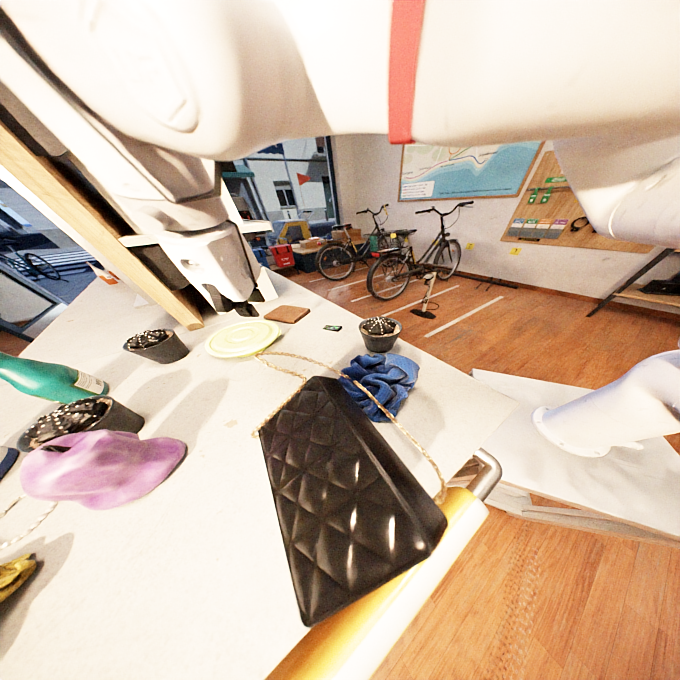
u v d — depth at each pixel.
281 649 0.150
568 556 0.652
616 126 0.097
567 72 0.076
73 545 0.204
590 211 0.187
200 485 0.242
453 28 0.083
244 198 2.629
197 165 0.149
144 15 0.067
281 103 0.114
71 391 0.325
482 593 0.601
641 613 0.559
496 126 0.097
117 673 0.146
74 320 0.651
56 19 0.073
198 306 0.690
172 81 0.079
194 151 0.109
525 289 2.387
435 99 0.105
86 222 0.339
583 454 0.377
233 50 0.078
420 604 0.205
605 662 0.504
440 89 0.099
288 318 0.551
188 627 0.160
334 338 0.484
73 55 0.081
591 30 0.067
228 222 0.208
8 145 0.265
